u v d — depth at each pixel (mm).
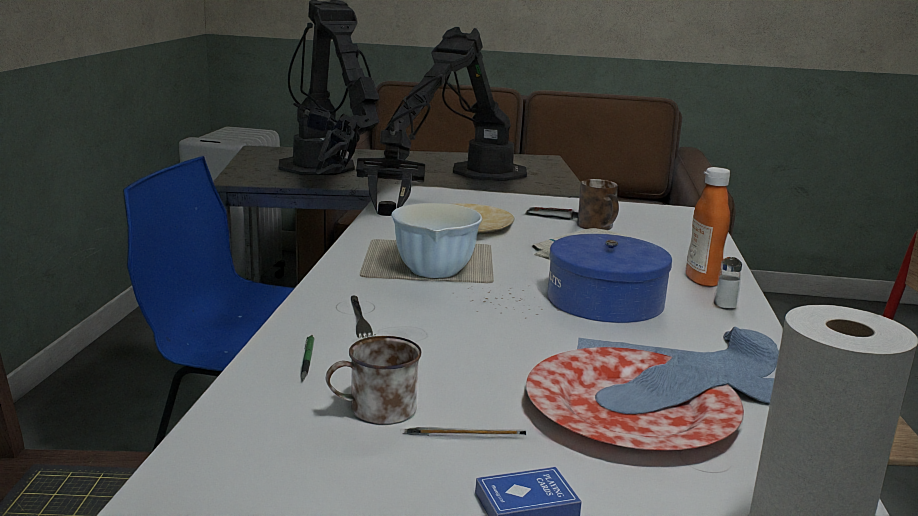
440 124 3300
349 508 884
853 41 3293
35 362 2581
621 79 3448
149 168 3213
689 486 949
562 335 1318
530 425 1058
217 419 1039
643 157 3228
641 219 1943
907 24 3250
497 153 2340
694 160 3194
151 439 2346
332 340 1264
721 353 1270
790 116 3410
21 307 2507
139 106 3098
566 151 3274
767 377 1213
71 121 2680
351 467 954
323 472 943
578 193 2231
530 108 3292
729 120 3445
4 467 1404
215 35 3606
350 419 1052
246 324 1995
